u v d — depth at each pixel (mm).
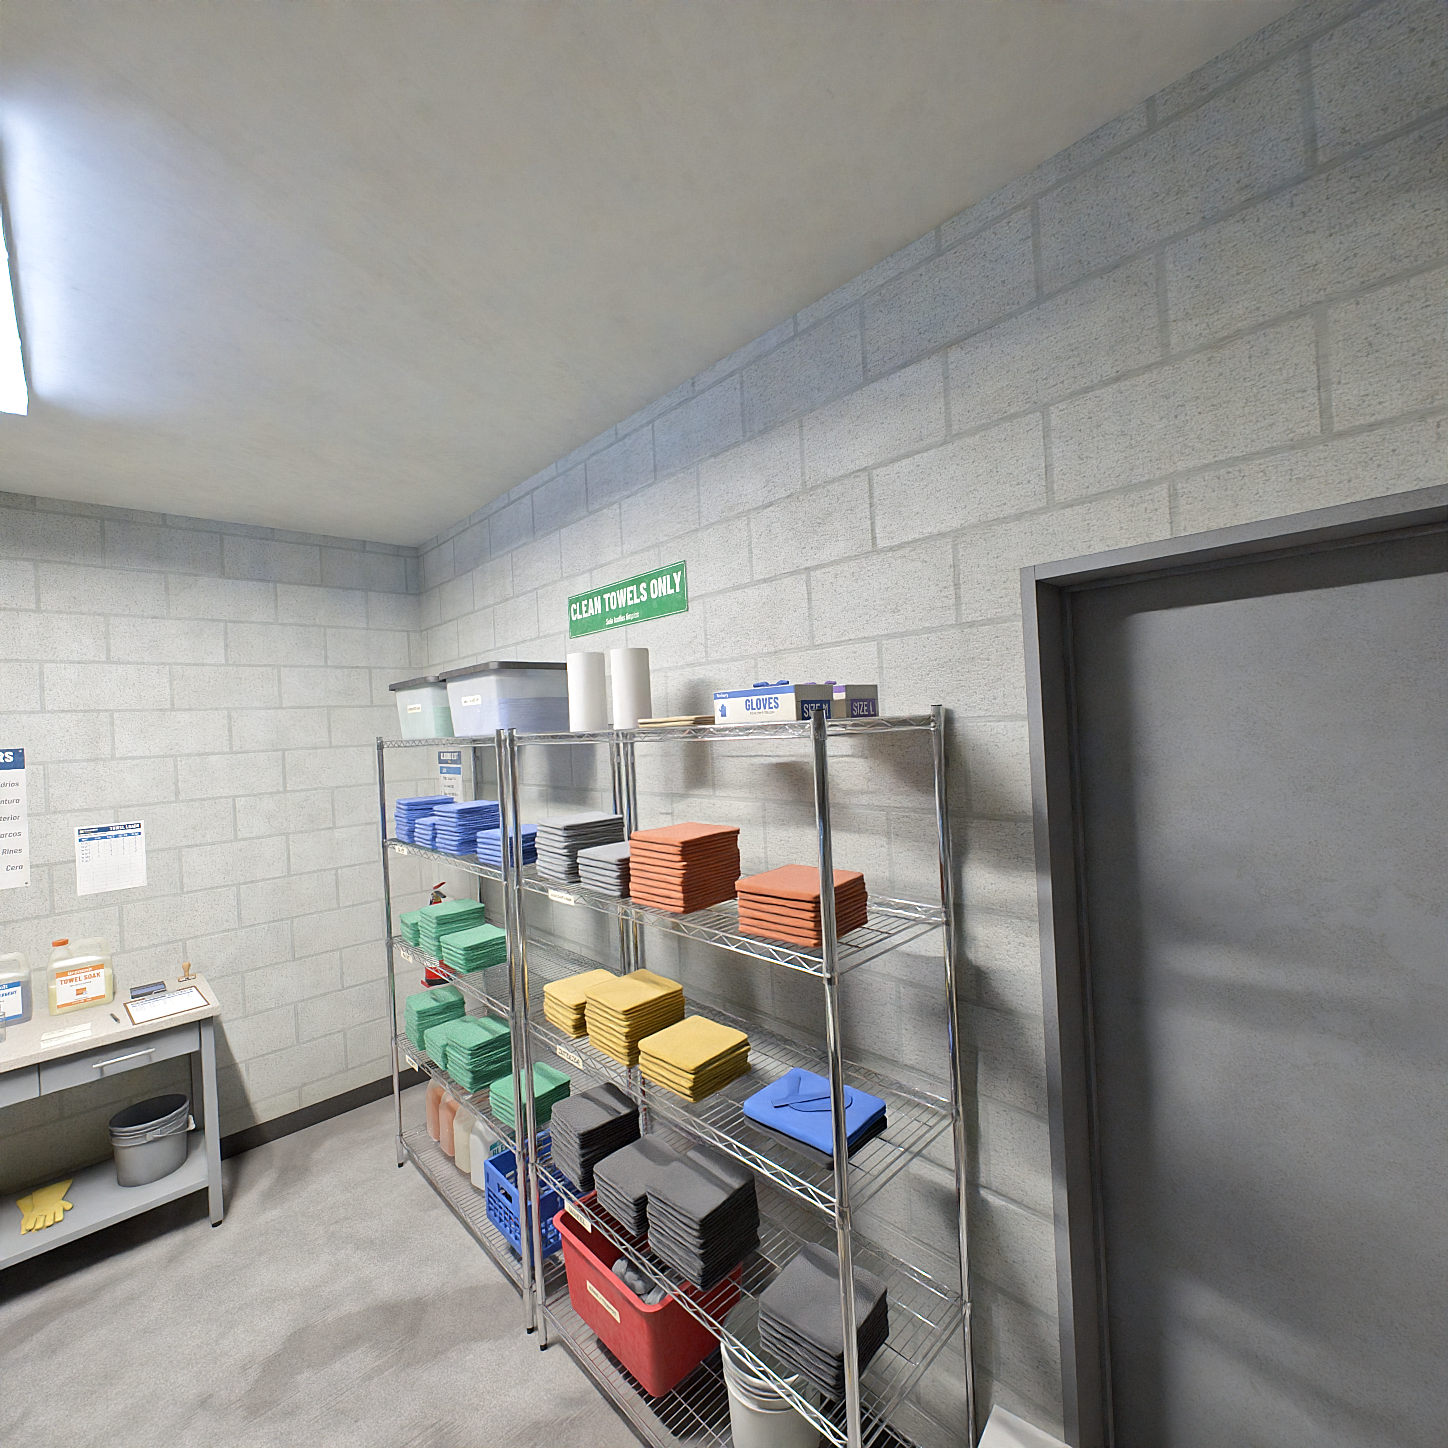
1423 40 933
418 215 1356
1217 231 1109
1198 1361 1316
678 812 2165
